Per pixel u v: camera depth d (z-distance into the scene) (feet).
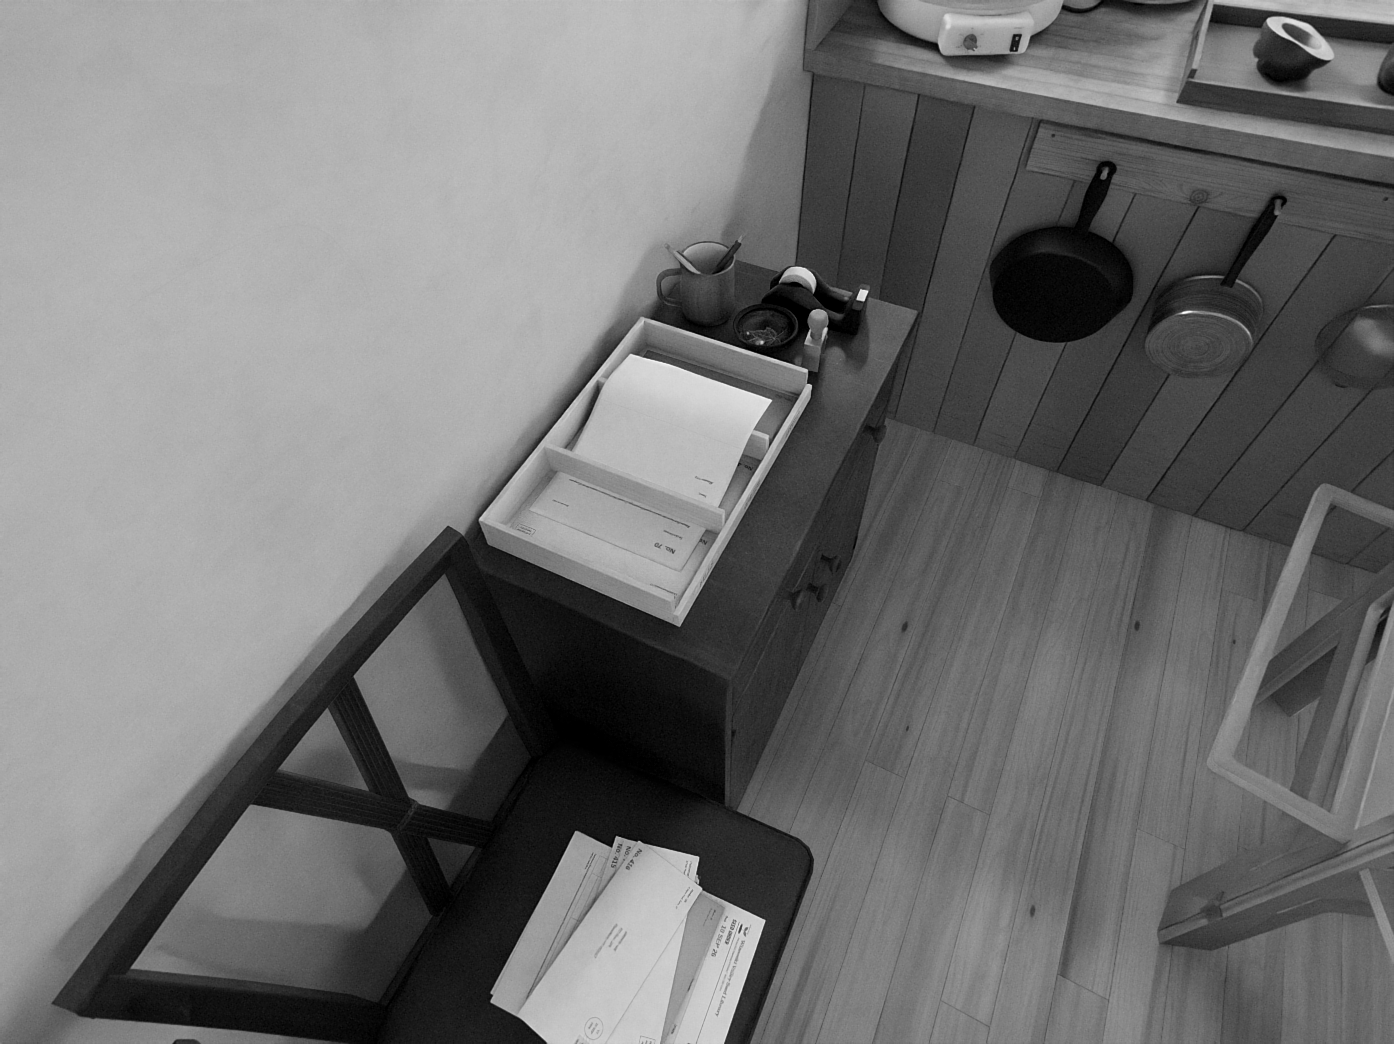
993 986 4.667
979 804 5.253
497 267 2.995
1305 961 4.728
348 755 3.237
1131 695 5.669
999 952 4.765
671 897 3.521
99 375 1.844
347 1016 3.113
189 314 1.982
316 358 2.377
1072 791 5.292
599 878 3.592
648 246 4.037
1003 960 4.741
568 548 3.274
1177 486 6.393
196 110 1.836
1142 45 4.898
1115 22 5.076
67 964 2.367
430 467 3.050
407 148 2.415
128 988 2.251
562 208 3.244
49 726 2.043
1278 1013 4.584
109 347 1.842
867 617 6.065
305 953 3.480
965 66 4.822
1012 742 5.487
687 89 3.843
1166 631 5.952
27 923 2.198
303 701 2.648
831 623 6.042
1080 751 5.444
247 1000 2.630
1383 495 5.705
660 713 3.681
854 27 5.145
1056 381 6.171
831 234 6.100
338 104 2.154
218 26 1.819
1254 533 6.404
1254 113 4.408
